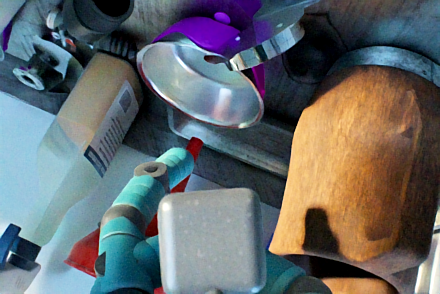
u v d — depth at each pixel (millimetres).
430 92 305
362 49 340
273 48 289
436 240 562
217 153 607
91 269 394
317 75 399
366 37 333
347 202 278
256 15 360
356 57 337
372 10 307
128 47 466
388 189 278
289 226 296
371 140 289
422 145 250
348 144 295
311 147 316
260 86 383
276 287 138
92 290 143
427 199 237
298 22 299
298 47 375
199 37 359
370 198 276
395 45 328
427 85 307
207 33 362
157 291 394
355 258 260
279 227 310
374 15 311
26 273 465
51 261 534
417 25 302
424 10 288
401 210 233
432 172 244
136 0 406
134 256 154
